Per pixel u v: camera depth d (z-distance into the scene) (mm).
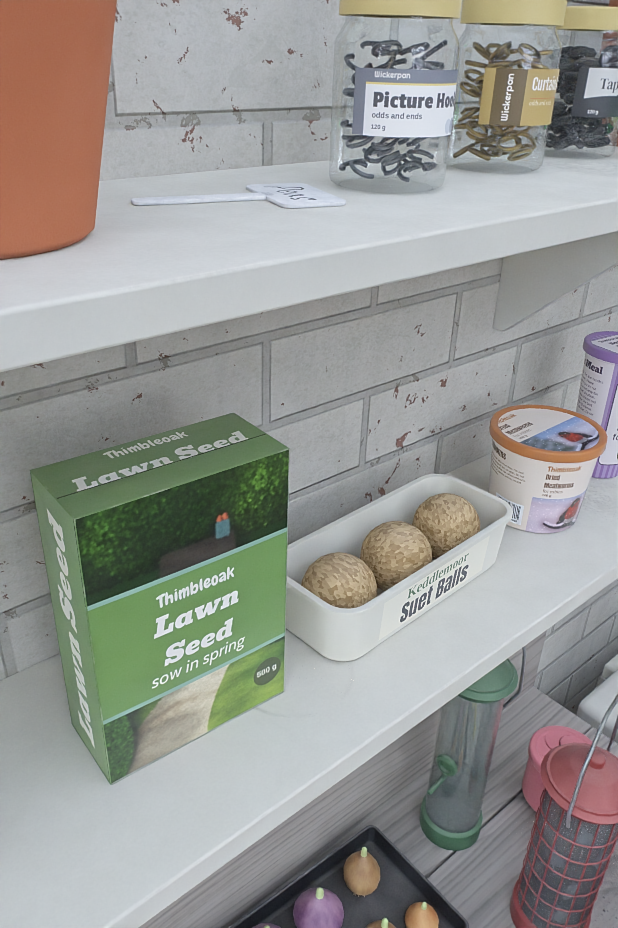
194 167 477
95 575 389
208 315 281
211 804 449
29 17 239
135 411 519
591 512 745
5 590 506
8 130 254
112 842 427
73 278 262
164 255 293
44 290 249
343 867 859
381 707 519
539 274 700
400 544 591
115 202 383
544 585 642
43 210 278
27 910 392
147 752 468
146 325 265
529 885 777
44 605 532
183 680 460
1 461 468
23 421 468
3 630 517
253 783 463
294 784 463
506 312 739
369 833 881
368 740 494
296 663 553
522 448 667
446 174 497
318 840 857
